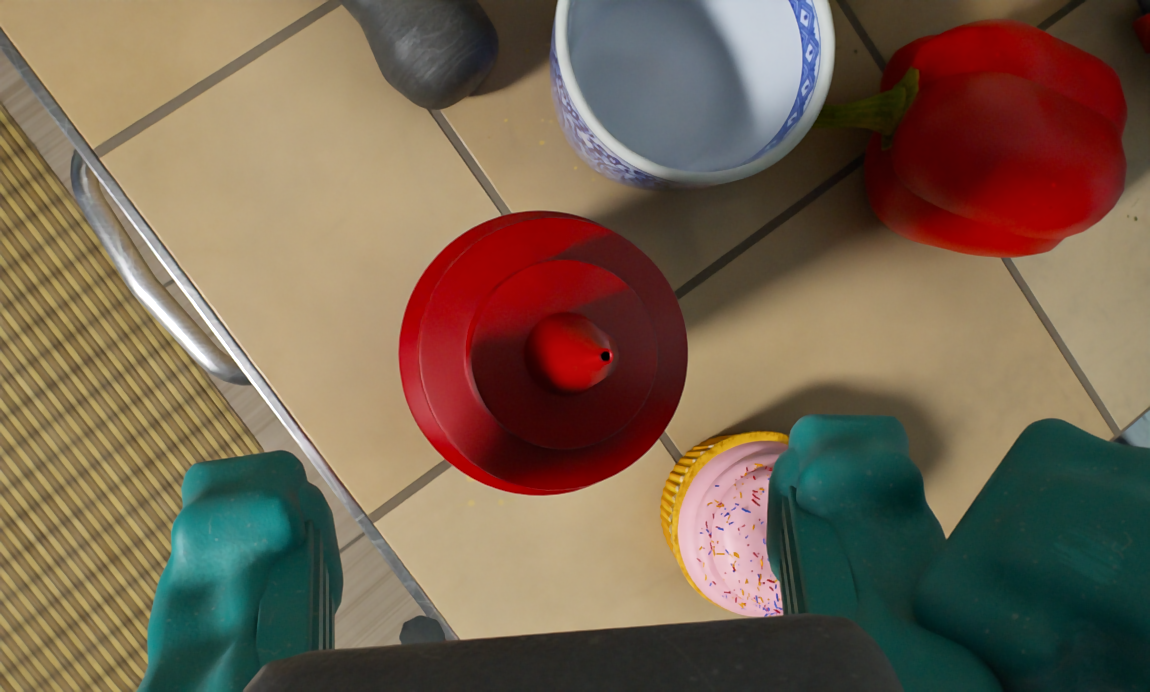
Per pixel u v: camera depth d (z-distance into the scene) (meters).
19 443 0.963
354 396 0.326
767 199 0.352
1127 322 0.379
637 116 0.337
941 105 0.292
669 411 0.171
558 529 0.338
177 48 0.316
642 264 0.170
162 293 0.401
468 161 0.333
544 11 0.338
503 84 0.335
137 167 0.313
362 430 0.326
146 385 0.985
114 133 0.312
